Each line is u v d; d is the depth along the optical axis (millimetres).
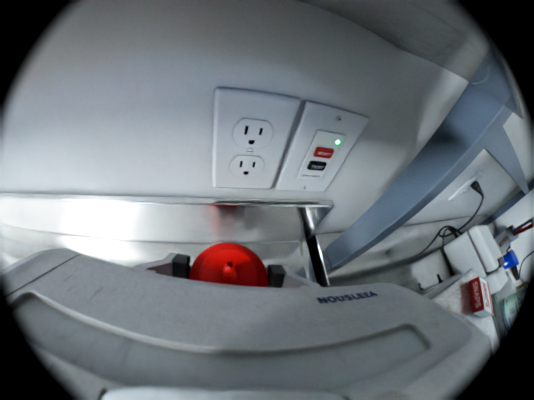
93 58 76
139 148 148
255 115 138
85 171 152
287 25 89
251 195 229
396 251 348
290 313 59
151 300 50
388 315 57
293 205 233
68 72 74
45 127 97
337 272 295
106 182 172
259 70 114
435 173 128
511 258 341
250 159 174
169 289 59
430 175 134
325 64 113
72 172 148
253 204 221
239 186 205
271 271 115
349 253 255
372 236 212
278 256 297
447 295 185
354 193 256
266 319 54
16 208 144
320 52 105
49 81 71
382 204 198
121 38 73
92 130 120
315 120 148
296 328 51
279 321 54
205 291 64
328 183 220
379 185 248
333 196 255
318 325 53
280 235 297
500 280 199
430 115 150
